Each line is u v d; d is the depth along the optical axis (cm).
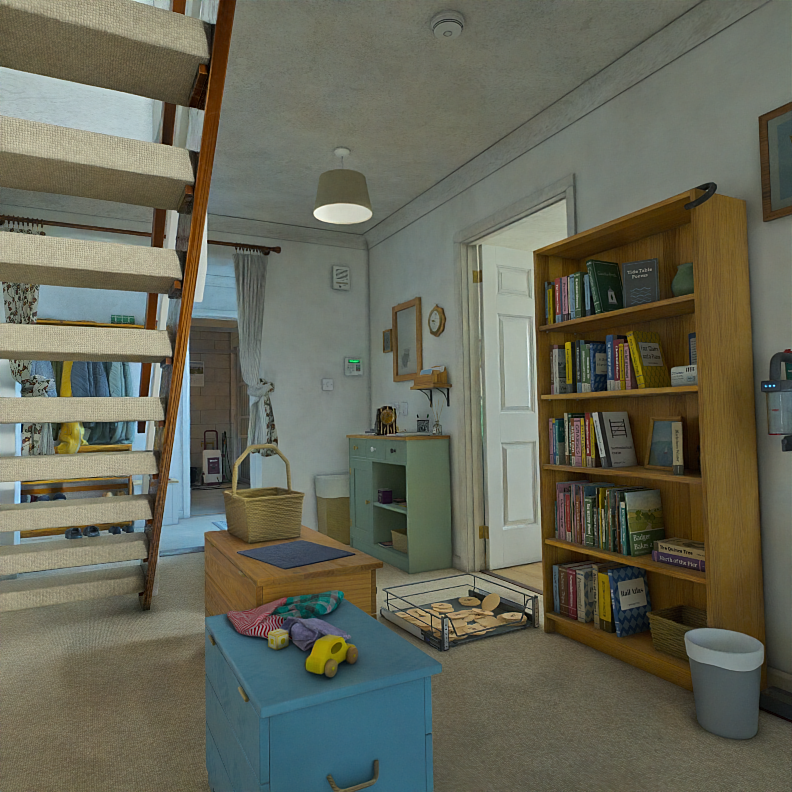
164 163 150.7
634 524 223.8
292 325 453.3
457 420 365.3
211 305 601.9
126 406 204.6
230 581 200.1
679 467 202.0
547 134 296.0
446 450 371.3
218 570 218.2
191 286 175.0
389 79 258.2
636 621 229.6
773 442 199.1
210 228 427.5
